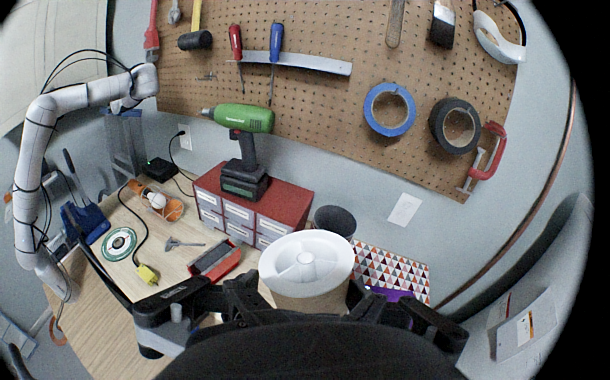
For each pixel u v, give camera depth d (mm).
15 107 236
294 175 625
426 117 336
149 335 50
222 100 558
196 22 381
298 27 352
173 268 489
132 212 622
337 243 153
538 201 192
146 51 500
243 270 519
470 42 178
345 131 453
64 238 404
